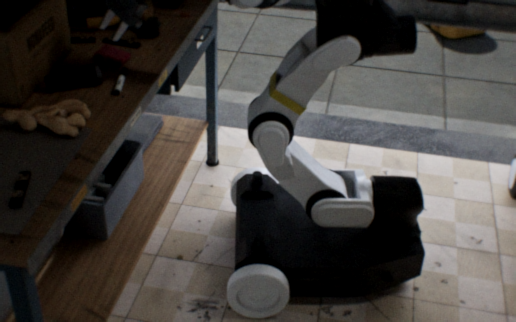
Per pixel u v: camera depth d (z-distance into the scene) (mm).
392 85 3596
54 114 1655
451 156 3056
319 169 2268
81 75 1813
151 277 2385
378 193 2254
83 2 2205
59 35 1917
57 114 1669
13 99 1733
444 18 2608
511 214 2725
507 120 3328
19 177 1461
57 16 1891
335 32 1928
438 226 2652
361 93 3516
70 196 1449
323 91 3523
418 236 2323
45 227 1364
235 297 2182
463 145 3133
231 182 2638
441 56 3897
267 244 2222
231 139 3126
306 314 2262
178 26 2186
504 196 2822
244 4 1655
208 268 2429
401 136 3183
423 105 3429
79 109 1679
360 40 1931
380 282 2275
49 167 1533
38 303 1431
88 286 2040
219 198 2763
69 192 1460
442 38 4115
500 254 2528
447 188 2858
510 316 2277
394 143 3133
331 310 2279
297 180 2221
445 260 2494
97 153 1584
